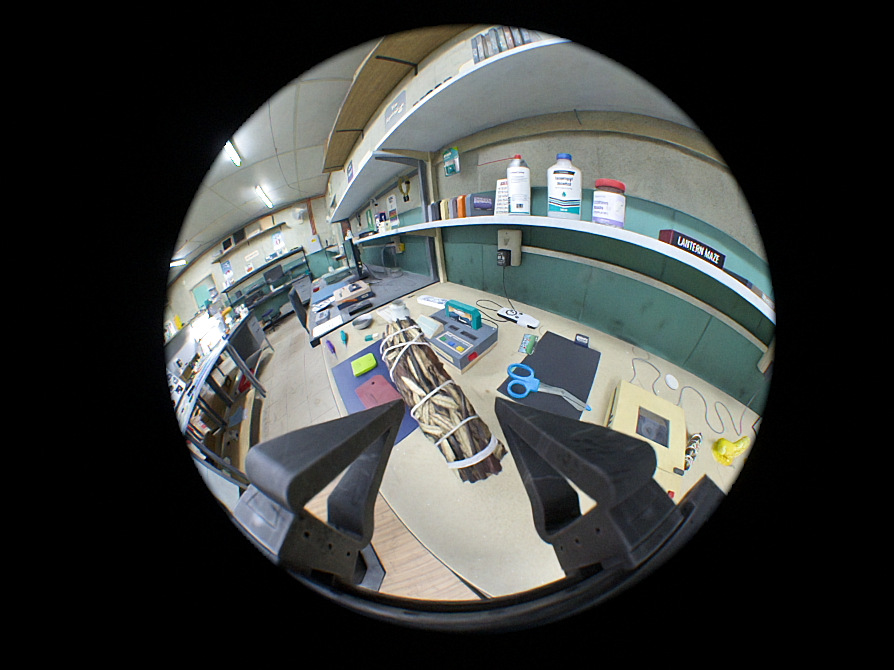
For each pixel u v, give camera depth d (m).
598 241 0.347
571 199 0.250
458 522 0.139
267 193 1.016
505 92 0.146
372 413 0.061
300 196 1.903
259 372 1.323
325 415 1.016
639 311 0.339
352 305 0.736
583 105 0.125
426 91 0.290
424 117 0.239
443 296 0.711
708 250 0.082
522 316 0.505
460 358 0.334
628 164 0.178
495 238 0.569
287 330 2.268
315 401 1.113
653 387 0.252
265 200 1.076
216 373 1.071
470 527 0.133
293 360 1.562
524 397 0.303
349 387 0.335
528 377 0.333
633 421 0.174
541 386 0.313
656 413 0.167
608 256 0.346
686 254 0.111
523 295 0.608
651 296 0.297
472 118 0.267
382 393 0.304
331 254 3.286
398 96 0.348
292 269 2.636
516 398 0.303
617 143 0.160
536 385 0.315
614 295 0.380
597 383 0.305
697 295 0.187
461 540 0.117
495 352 0.417
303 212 2.286
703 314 0.183
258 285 1.950
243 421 0.568
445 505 0.160
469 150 0.403
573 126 0.187
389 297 0.760
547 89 0.110
